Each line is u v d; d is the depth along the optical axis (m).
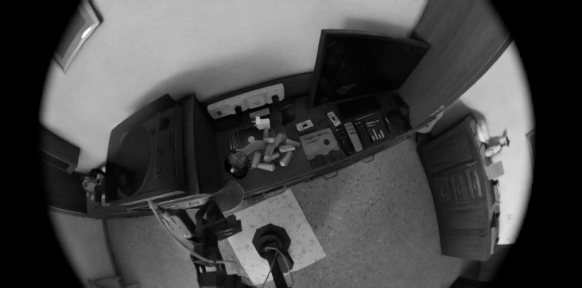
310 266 1.092
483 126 0.549
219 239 0.264
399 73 0.643
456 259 0.778
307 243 0.704
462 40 0.237
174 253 1.056
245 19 0.390
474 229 0.507
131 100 0.431
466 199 0.722
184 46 0.384
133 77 0.353
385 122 0.818
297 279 1.038
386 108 0.870
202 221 0.265
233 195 0.446
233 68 0.578
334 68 0.517
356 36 0.383
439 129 1.361
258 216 0.761
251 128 0.804
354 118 0.834
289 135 0.791
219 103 0.697
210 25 0.360
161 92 0.504
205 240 0.212
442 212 1.071
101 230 0.813
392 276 0.949
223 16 0.349
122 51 0.237
